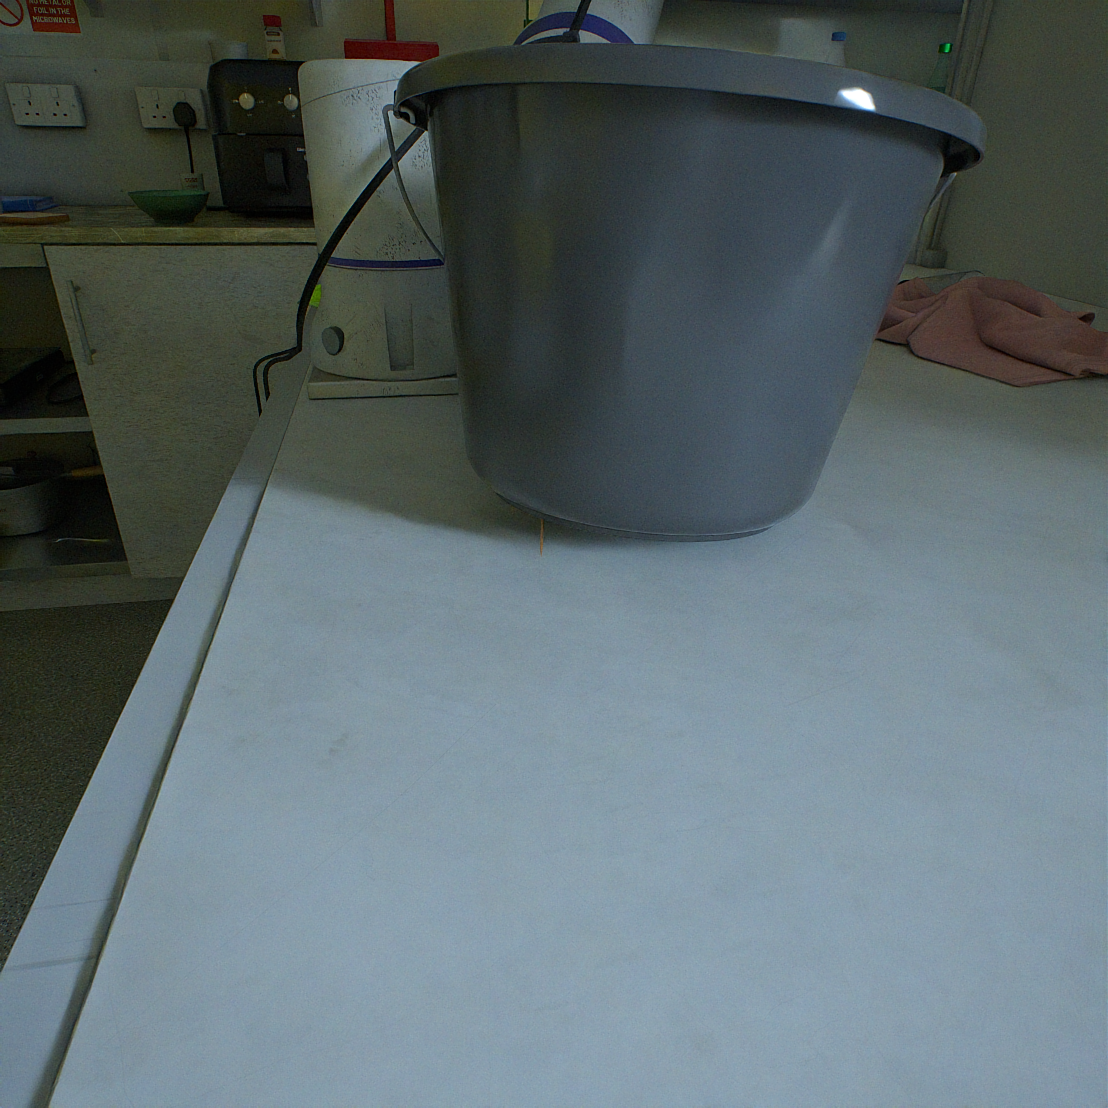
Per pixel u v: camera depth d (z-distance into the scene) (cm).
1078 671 41.6
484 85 39.0
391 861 29.9
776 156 36.4
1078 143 139.3
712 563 51.4
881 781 34.1
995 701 39.2
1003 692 39.9
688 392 41.8
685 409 42.3
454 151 42.7
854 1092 22.9
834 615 46.0
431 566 50.3
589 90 36.1
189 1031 24.1
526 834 31.2
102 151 195.0
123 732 36.4
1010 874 29.9
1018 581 50.0
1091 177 137.2
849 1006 25.2
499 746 35.6
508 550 52.5
